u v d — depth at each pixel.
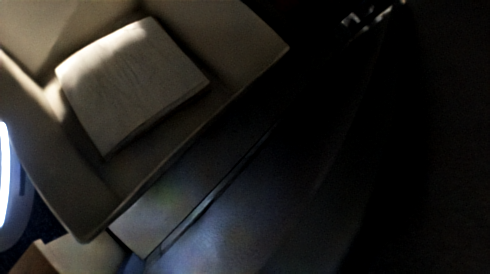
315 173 0.230
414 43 0.237
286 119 0.632
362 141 0.097
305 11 0.577
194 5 0.333
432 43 0.179
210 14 0.329
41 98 0.278
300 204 0.202
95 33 0.383
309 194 0.204
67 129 0.326
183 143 0.190
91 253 0.290
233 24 0.316
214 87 0.477
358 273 0.053
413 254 0.064
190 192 0.408
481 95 0.071
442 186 0.074
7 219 0.229
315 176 0.225
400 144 0.081
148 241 0.351
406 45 0.154
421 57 0.189
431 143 0.103
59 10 0.238
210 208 0.468
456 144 0.079
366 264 0.055
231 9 0.292
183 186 0.405
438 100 0.118
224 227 0.306
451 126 0.090
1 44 0.166
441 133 0.098
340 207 0.073
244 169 0.540
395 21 0.231
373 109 0.111
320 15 0.550
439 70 0.137
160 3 0.385
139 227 0.351
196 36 0.405
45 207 0.372
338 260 0.052
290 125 0.542
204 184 0.423
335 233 0.064
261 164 0.453
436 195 0.075
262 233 0.210
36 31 0.223
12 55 0.203
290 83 0.583
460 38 0.120
